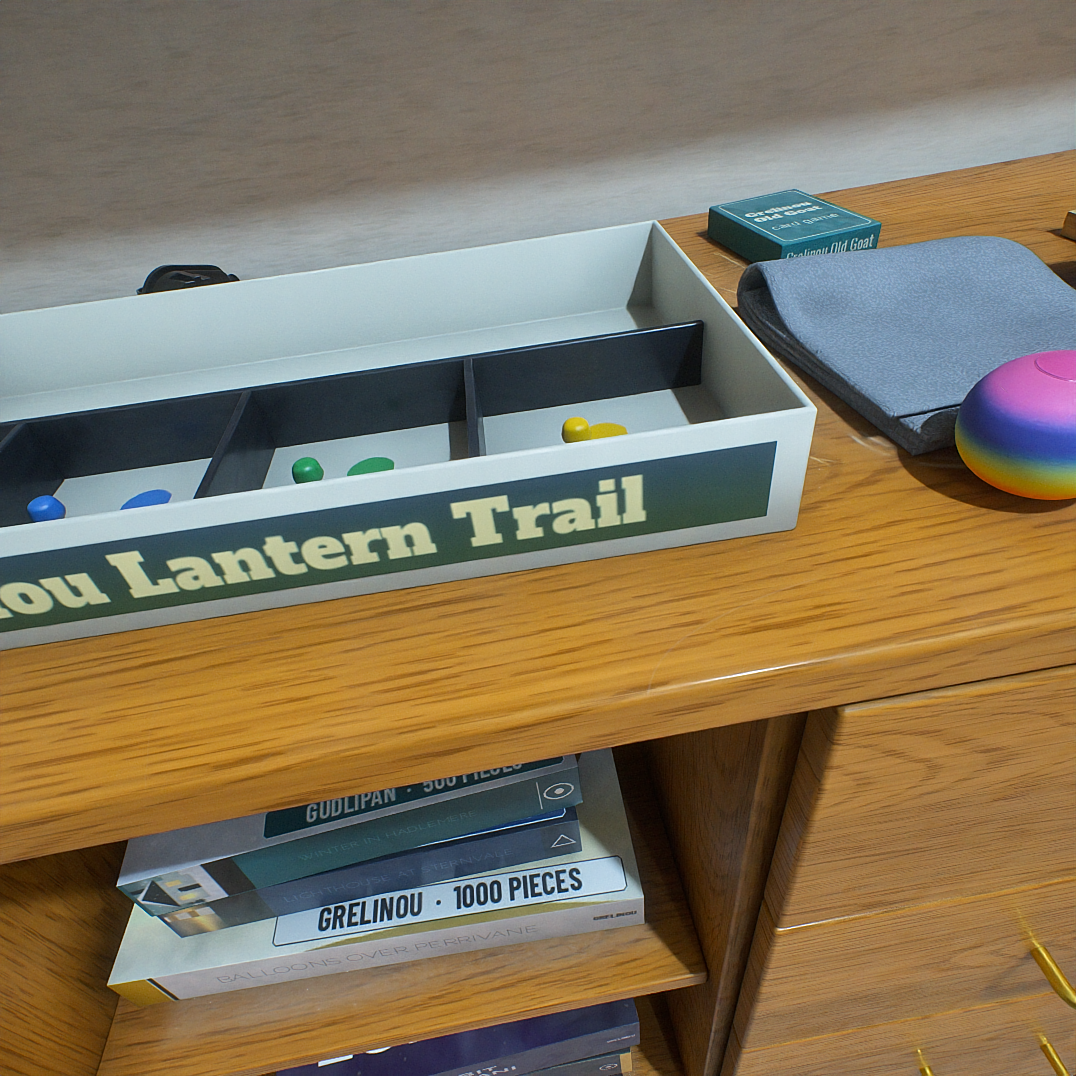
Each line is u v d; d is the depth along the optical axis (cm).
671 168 51.1
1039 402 21.1
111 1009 47.6
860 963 36.9
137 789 18.9
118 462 30.7
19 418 36.4
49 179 46.3
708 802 36.7
